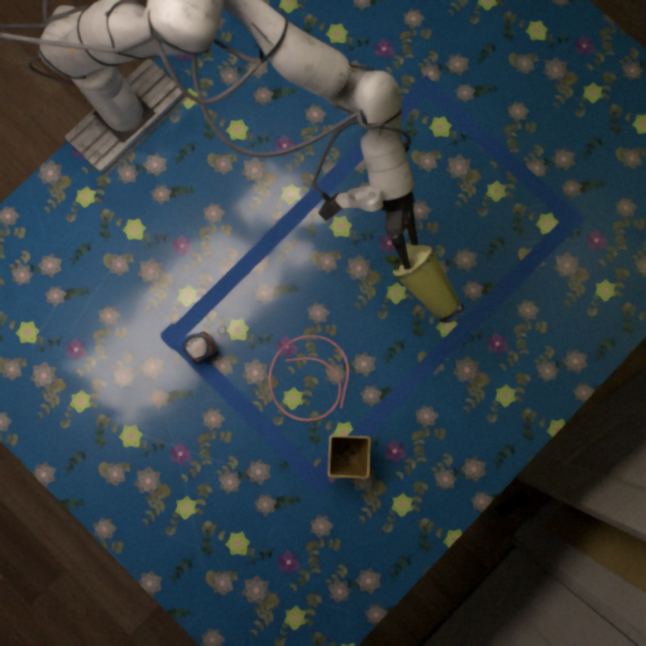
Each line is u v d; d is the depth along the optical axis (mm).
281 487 1313
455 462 1318
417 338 1345
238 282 1359
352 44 1416
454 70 1409
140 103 1339
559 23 1420
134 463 1319
